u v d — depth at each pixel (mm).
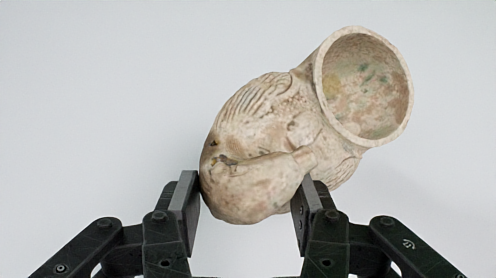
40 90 325
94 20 370
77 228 264
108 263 104
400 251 92
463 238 267
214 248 264
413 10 395
